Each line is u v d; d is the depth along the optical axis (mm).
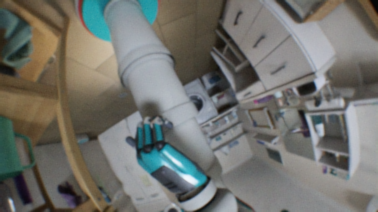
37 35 131
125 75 218
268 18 346
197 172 90
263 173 1630
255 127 1812
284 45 360
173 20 596
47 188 645
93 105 1026
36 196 449
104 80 801
